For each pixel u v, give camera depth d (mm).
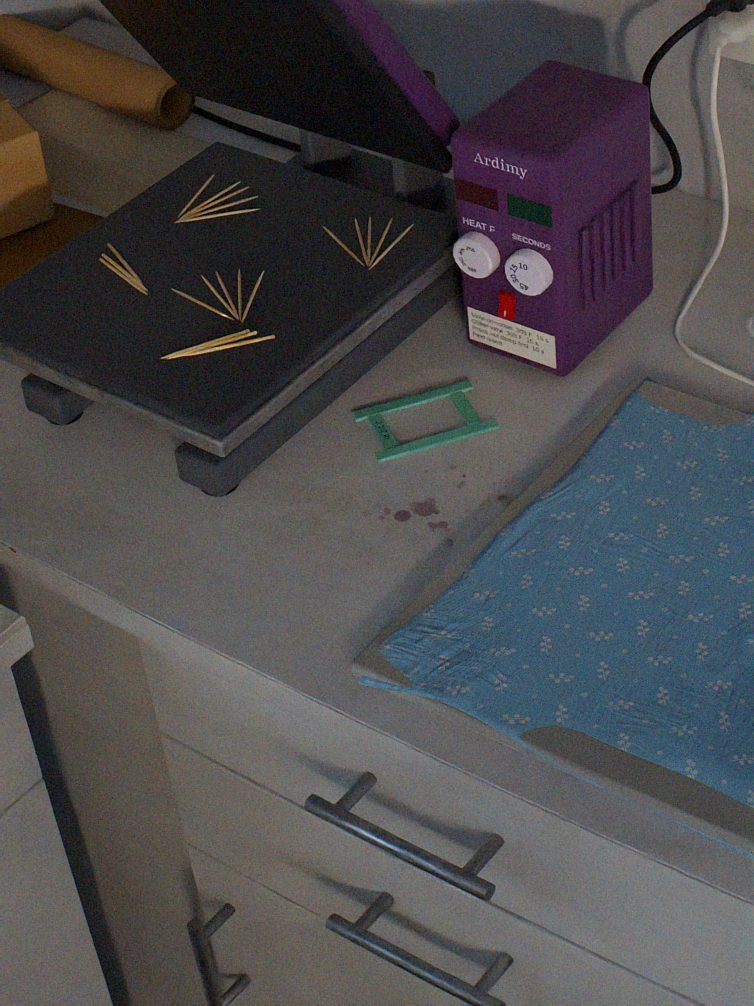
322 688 1202
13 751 1325
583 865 1137
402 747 1158
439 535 1320
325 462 1397
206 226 1502
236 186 1550
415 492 1361
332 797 1271
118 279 1448
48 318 1410
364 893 1308
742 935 1077
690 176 1661
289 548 1319
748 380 1434
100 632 1390
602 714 1148
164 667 1322
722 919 1081
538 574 1261
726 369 1447
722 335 1491
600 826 1089
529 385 1457
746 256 1579
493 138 1389
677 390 1419
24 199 1680
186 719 1339
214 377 1336
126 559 1320
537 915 1193
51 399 1429
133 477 1396
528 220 1390
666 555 1267
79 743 1499
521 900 1195
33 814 1359
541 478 1346
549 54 1695
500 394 1450
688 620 1213
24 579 1423
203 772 1362
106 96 1839
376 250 1453
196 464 1353
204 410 1304
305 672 1216
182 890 1517
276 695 1216
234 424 1298
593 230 1414
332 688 1202
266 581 1292
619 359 1475
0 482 1400
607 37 1648
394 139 1423
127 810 1505
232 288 1427
